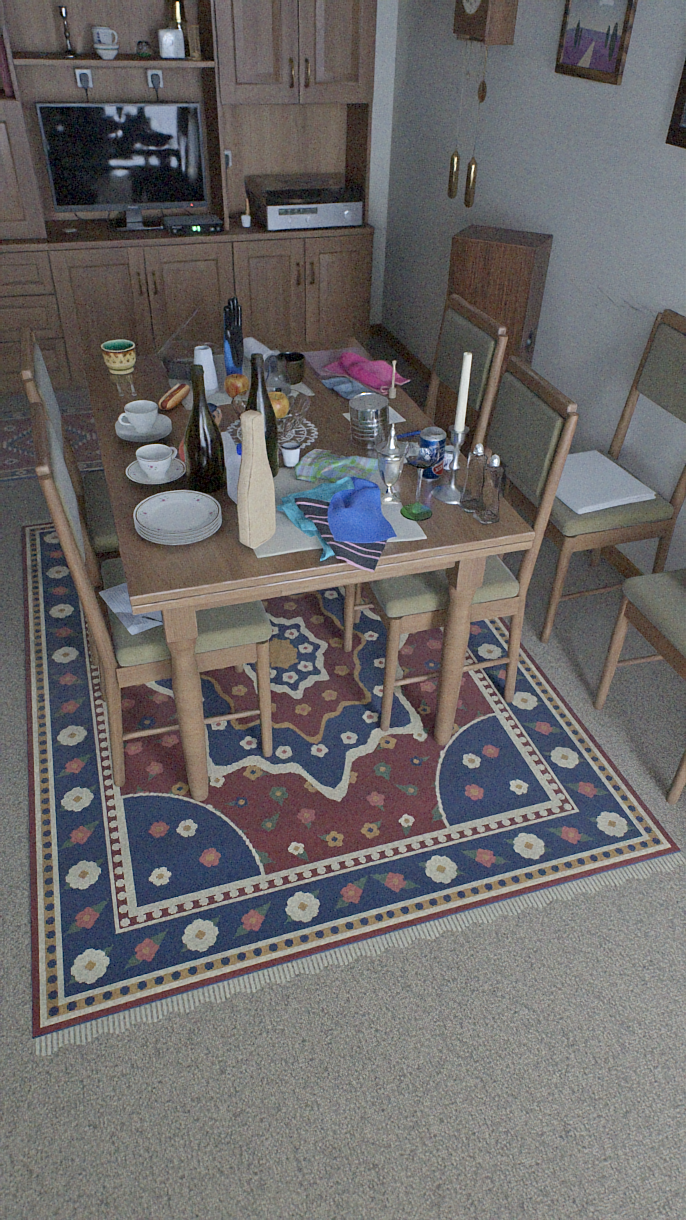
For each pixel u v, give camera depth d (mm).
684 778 2174
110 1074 1669
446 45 3748
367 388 2487
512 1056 1712
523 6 3145
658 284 2674
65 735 2380
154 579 1694
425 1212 1500
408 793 2237
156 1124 1600
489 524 1894
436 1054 1711
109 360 2507
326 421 2313
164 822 2144
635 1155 1580
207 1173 1539
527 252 2922
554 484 2069
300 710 2479
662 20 2492
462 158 3769
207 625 2034
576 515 2506
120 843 2091
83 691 2525
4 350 4073
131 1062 1687
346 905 1965
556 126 3061
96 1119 1606
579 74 2863
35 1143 1574
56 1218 1485
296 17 3726
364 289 4441
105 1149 1567
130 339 4223
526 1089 1663
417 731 2421
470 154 3694
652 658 2447
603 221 2887
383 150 4513
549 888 2021
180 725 2030
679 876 2061
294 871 2036
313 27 3767
